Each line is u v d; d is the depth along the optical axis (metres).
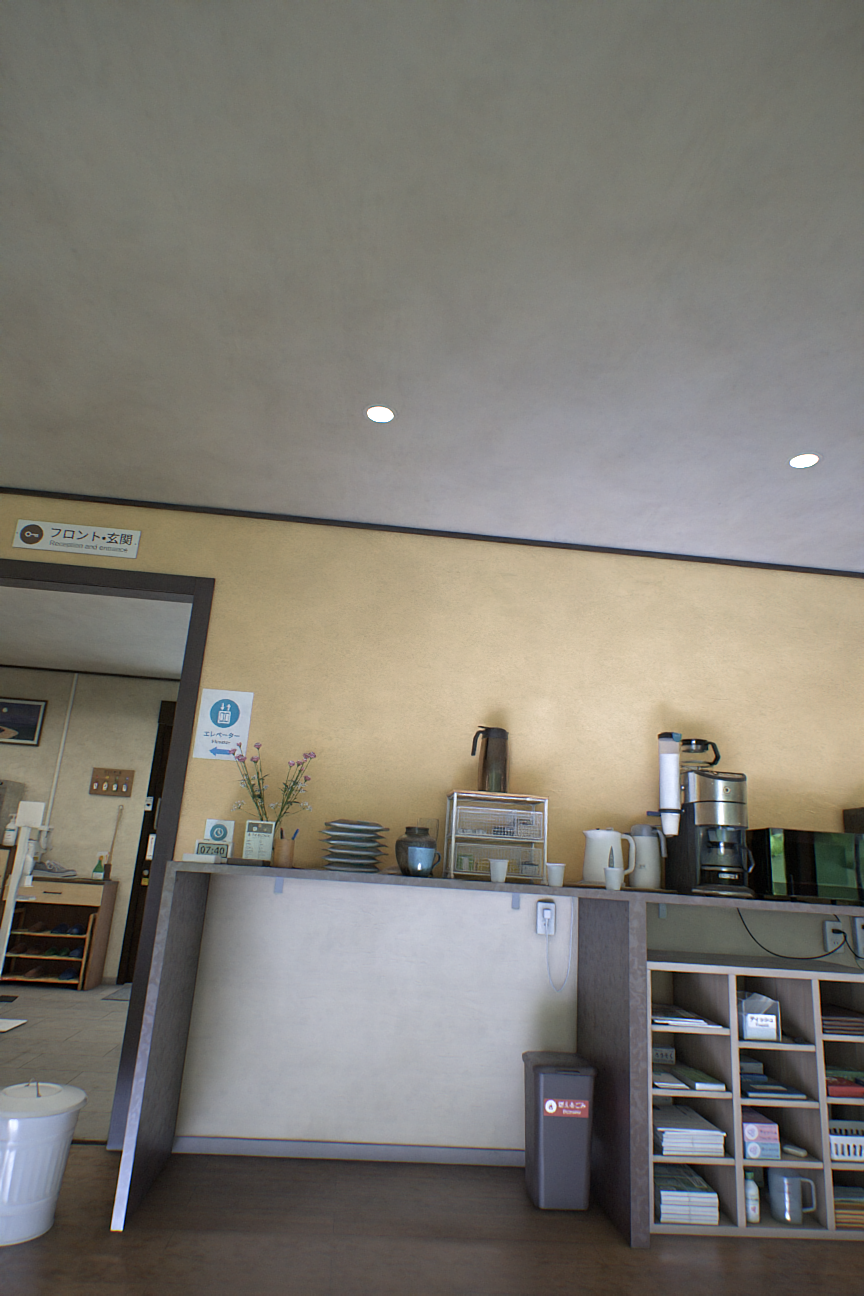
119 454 3.013
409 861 2.570
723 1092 2.504
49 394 2.644
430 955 3.022
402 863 2.699
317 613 3.354
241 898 3.014
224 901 3.006
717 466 2.810
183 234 1.924
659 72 1.465
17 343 2.386
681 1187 2.459
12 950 5.825
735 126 1.558
